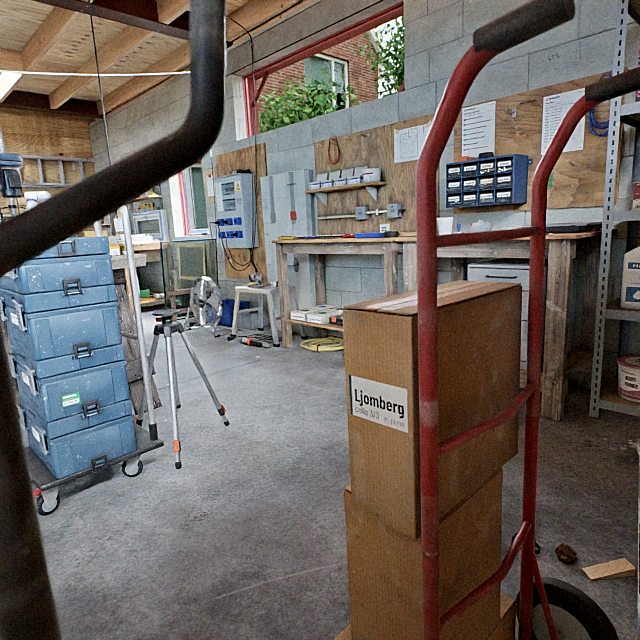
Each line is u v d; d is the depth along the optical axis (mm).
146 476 1848
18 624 289
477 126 2762
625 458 1803
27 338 1530
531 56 2503
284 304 3619
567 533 1396
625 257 2009
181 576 1300
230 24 4189
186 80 4971
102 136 6845
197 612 1174
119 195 305
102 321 1635
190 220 5789
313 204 3883
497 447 846
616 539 1360
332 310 3588
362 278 3652
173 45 4814
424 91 2992
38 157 6616
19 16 4028
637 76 667
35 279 1476
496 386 818
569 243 1984
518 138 2608
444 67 2867
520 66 2552
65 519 1591
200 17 336
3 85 5471
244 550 1393
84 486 1797
